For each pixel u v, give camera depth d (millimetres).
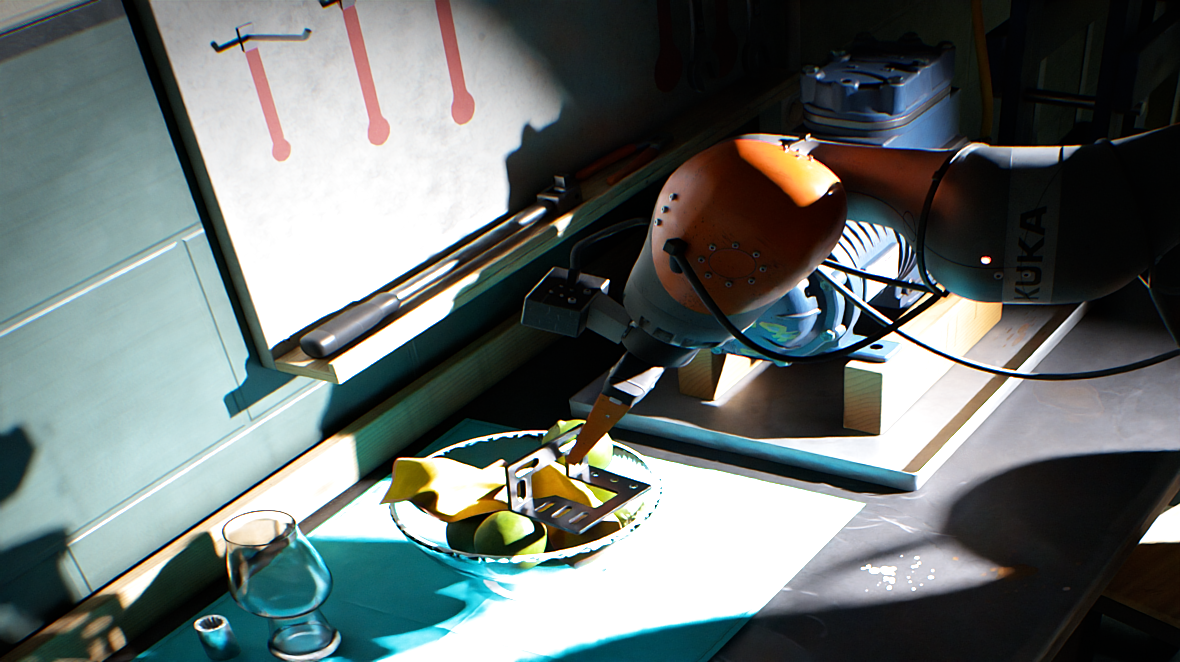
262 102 1434
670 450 1786
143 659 1534
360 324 1598
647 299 1251
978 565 1601
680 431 1784
